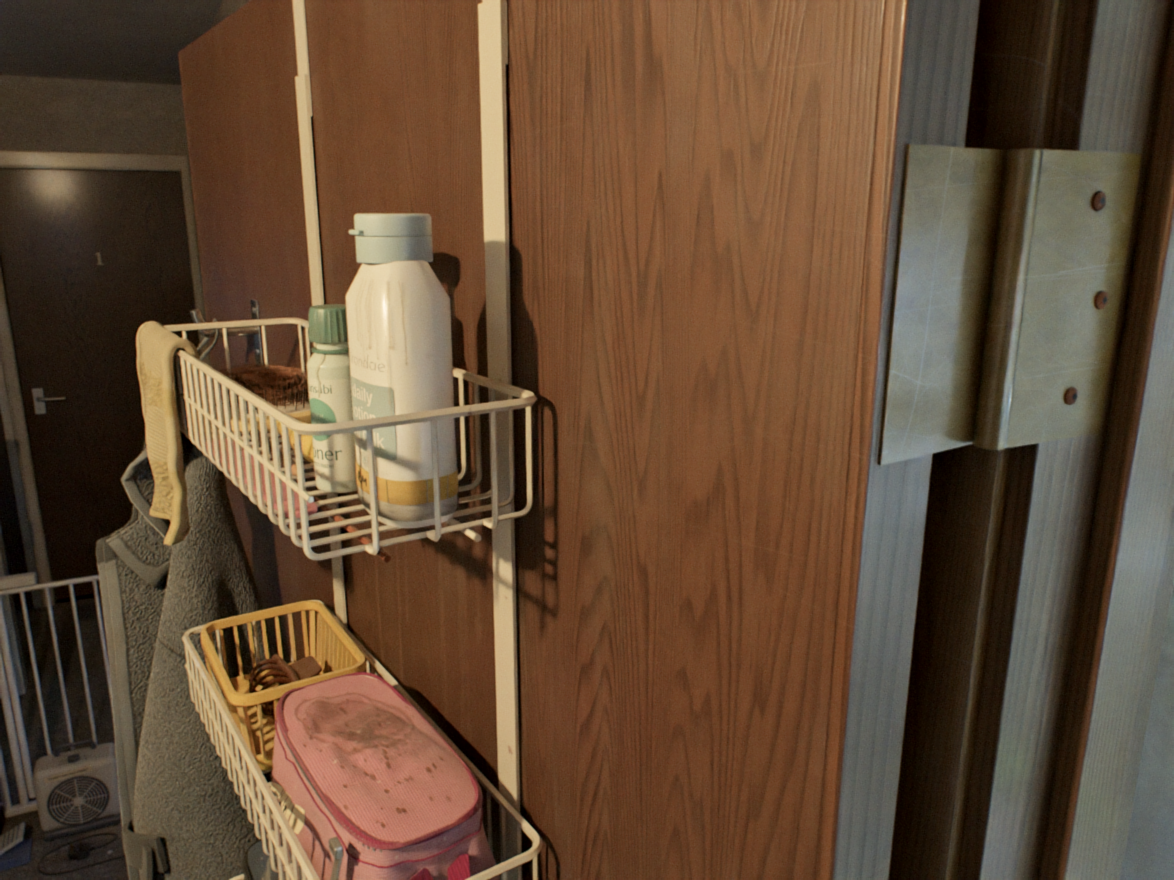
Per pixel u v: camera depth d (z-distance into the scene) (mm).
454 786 513
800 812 338
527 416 449
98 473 4254
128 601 872
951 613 351
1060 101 299
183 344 578
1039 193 290
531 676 506
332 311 465
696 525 365
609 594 427
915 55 260
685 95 335
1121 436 331
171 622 865
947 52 268
